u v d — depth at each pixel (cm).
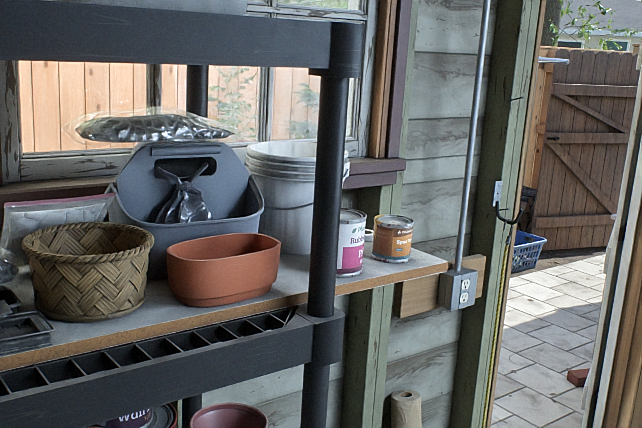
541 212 611.6
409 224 127.0
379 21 167.1
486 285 215.3
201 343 97.2
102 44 75.5
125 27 76.6
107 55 76.1
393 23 167.0
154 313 99.2
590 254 637.8
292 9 152.5
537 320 475.0
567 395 374.5
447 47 193.2
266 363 99.8
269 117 155.2
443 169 203.5
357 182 169.5
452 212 210.3
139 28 77.6
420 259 131.2
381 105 170.6
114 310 95.8
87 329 92.7
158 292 107.1
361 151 174.0
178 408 154.8
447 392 229.2
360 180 170.0
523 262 585.6
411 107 190.0
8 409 78.3
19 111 123.8
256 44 87.1
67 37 73.2
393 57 169.4
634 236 285.9
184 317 98.5
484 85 206.2
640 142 298.0
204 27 82.3
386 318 189.7
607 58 597.2
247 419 132.9
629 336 291.6
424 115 193.8
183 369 91.4
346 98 99.3
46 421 81.4
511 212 213.4
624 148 628.8
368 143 174.8
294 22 89.8
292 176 125.2
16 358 85.0
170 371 90.2
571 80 589.0
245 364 97.5
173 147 115.9
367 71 169.3
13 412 78.7
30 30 70.8
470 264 206.0
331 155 100.2
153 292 106.9
